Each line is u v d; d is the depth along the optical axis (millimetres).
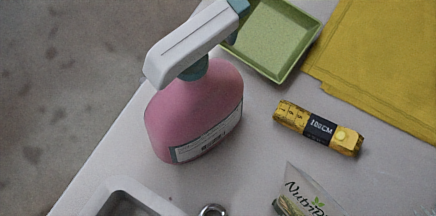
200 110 820
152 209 870
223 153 946
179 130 830
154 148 910
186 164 943
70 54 1937
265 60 970
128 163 944
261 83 968
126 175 940
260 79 969
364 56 971
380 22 982
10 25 1958
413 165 941
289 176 766
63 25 1957
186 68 720
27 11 1967
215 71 801
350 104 960
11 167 1867
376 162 942
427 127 948
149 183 938
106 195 873
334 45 977
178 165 943
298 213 816
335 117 956
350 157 944
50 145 1880
